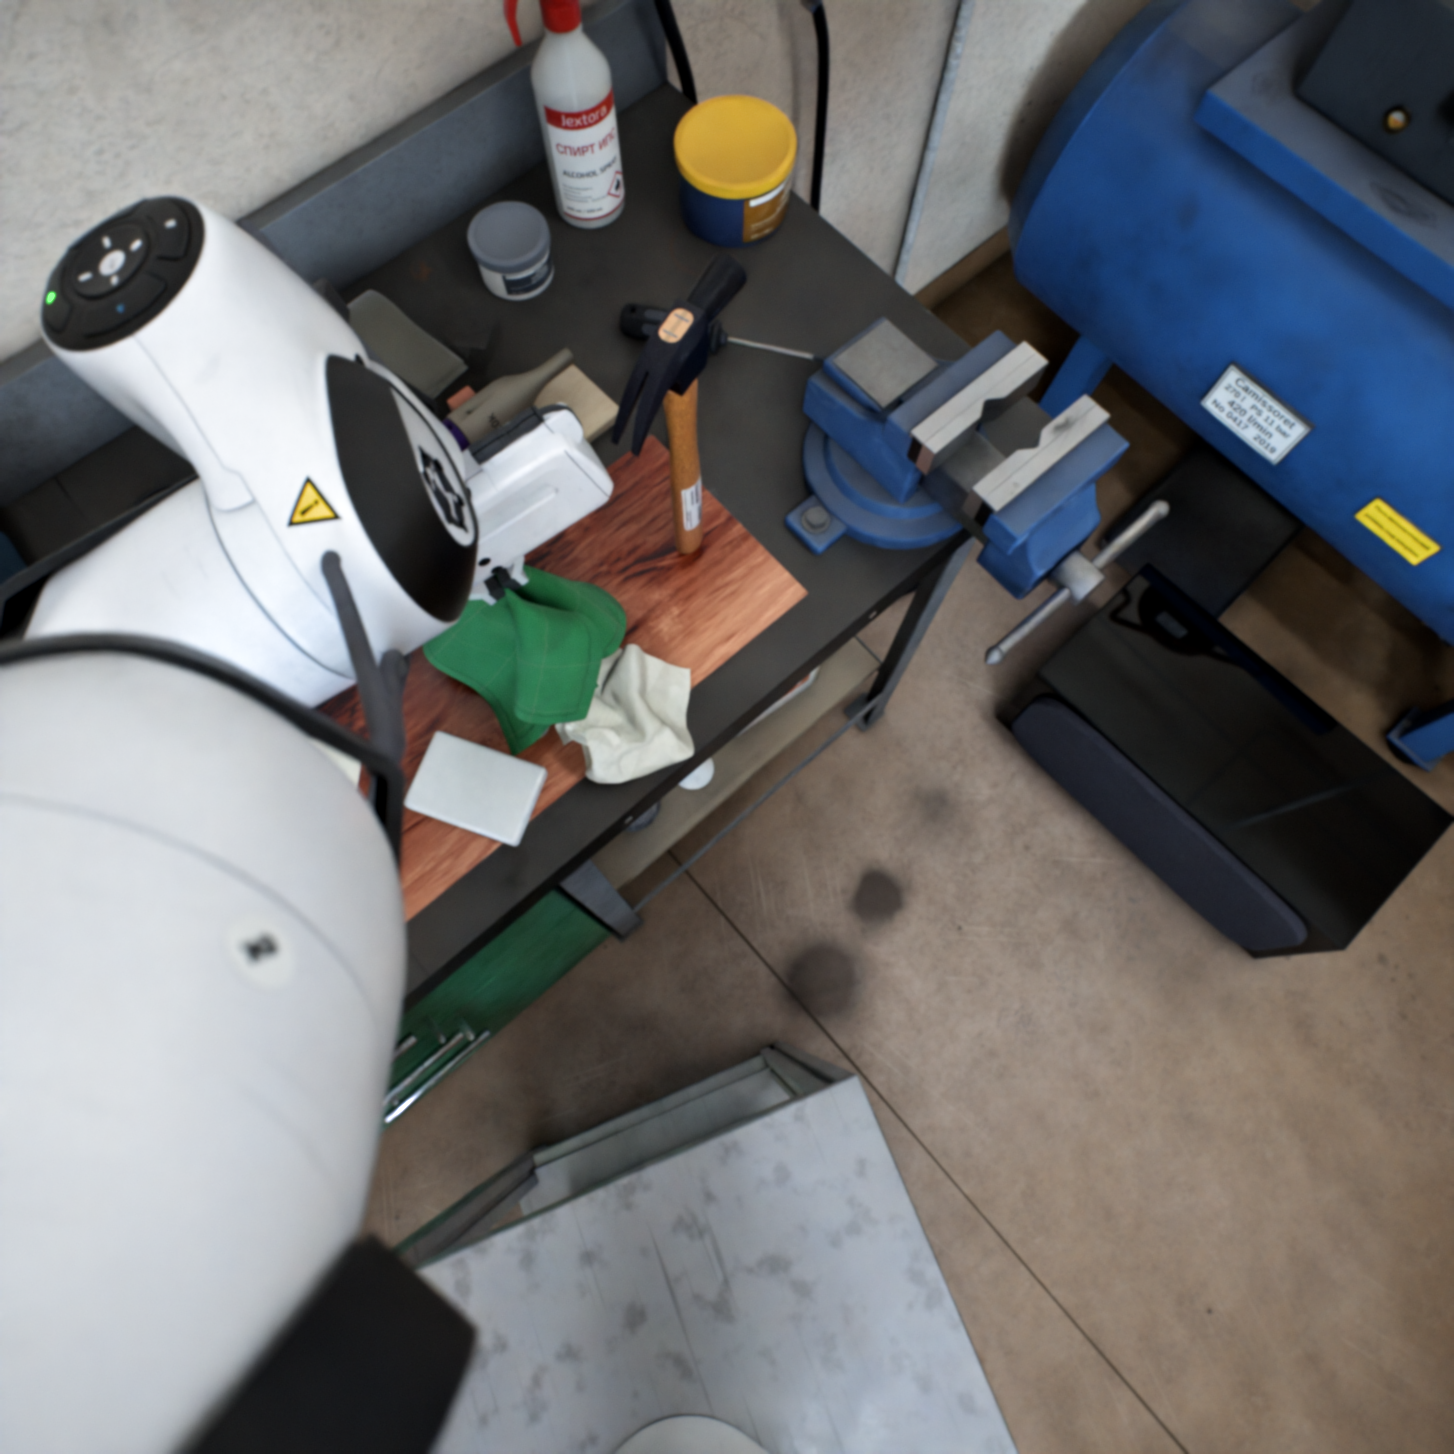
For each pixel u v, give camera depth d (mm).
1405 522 1336
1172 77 1324
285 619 327
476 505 504
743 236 910
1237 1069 1506
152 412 316
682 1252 651
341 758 765
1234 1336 1395
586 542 824
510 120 895
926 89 1363
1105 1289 1413
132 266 309
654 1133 1340
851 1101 680
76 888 113
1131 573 1758
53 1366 83
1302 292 1294
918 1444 617
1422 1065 1508
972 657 1718
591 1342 635
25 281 736
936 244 1756
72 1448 81
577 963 1438
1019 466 676
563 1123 1483
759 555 820
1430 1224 1440
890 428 703
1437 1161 1466
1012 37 1417
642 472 845
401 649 362
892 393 751
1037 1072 1505
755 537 830
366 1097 140
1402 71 1133
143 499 839
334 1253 123
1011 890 1592
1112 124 1366
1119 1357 1387
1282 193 1282
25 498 842
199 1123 105
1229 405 1437
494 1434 619
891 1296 643
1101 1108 1489
